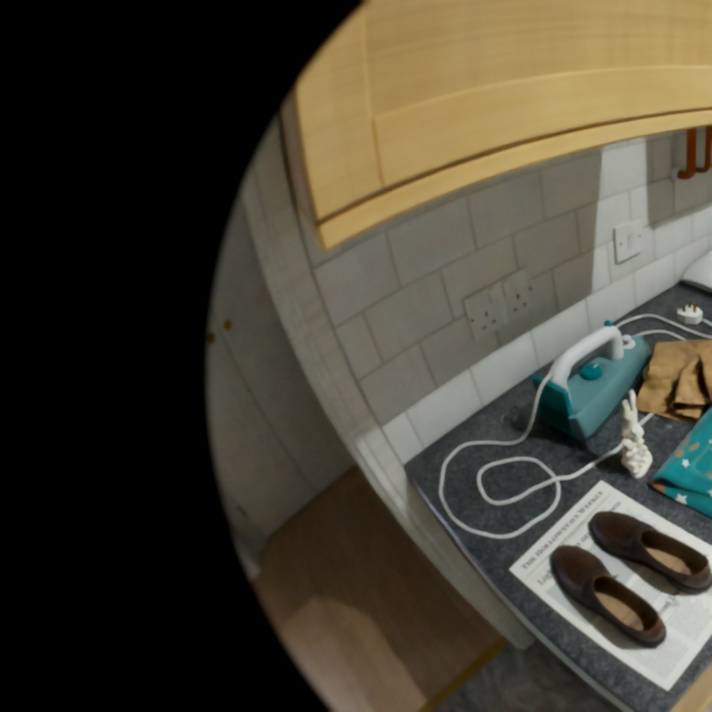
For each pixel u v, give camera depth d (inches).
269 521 49.34
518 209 27.69
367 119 8.62
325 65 6.43
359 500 61.44
